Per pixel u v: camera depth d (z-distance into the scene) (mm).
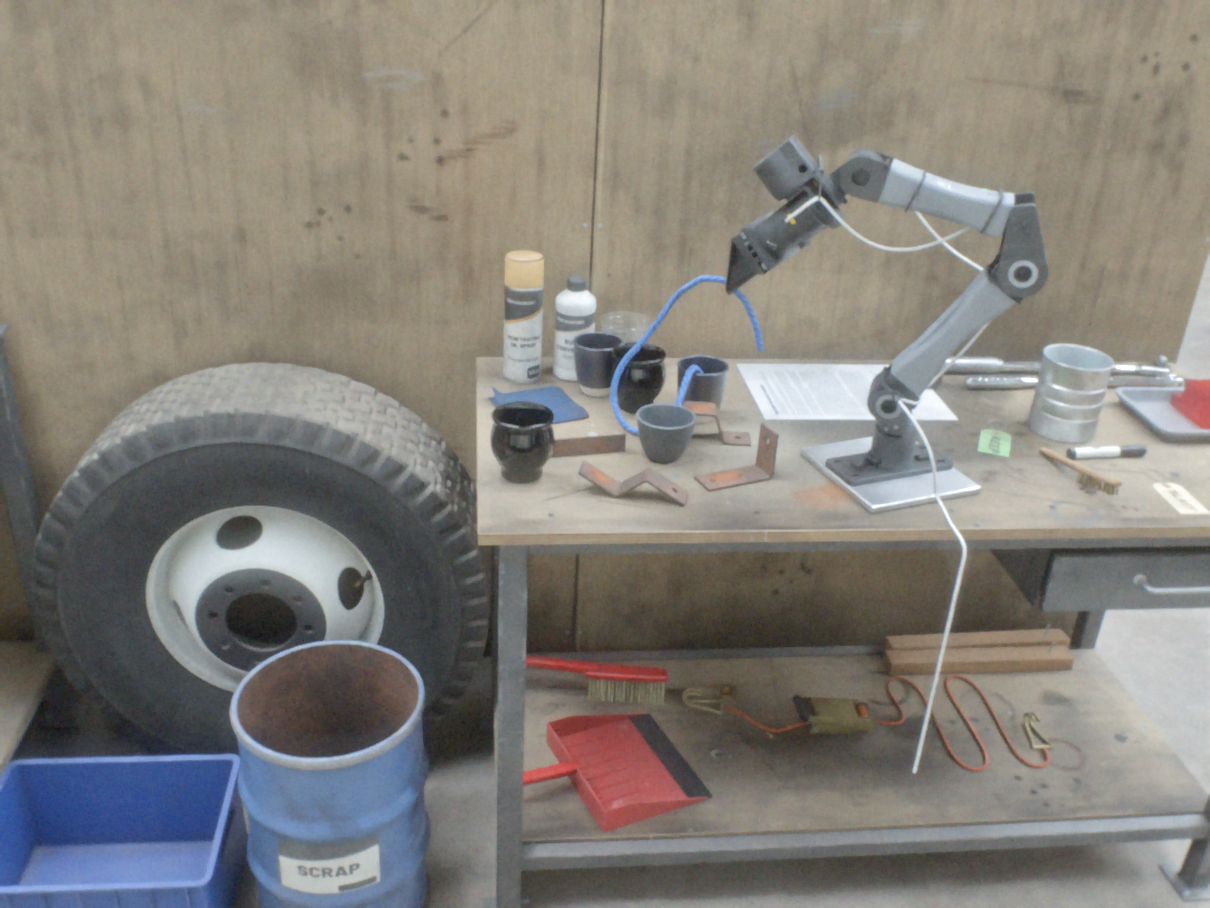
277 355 2076
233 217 1953
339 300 2040
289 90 1868
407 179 1954
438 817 2151
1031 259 1517
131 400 2087
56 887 1714
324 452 1876
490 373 2020
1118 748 2177
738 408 1939
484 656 2432
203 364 2070
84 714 2345
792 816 1979
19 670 2184
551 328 2105
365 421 1934
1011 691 2318
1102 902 2043
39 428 2094
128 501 1890
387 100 1891
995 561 2453
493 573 2220
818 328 2159
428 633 2055
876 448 1716
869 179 1558
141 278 1986
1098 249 2142
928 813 2001
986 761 2119
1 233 1926
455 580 2006
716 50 1907
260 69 1848
